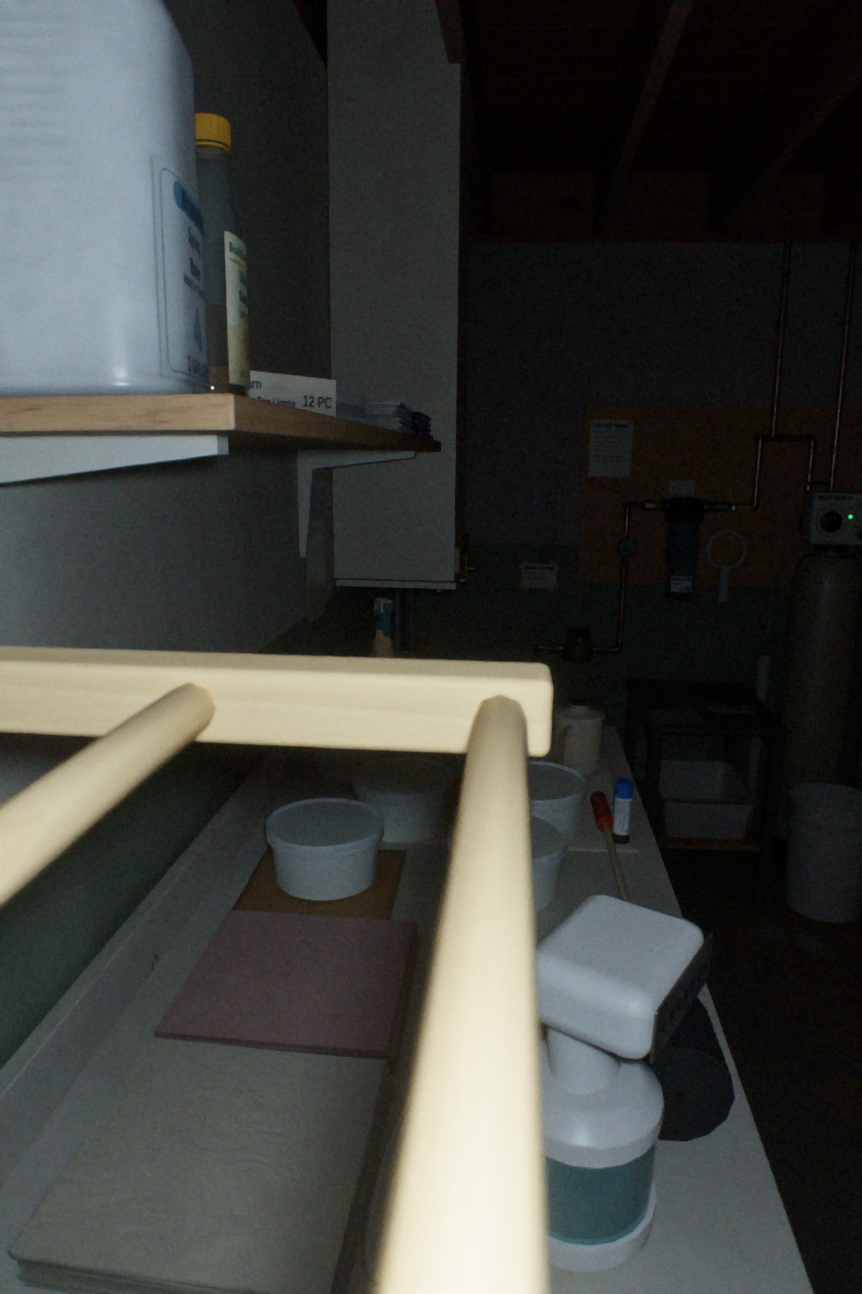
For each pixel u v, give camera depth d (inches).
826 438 112.45
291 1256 20.84
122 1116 25.38
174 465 38.50
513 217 116.13
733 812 103.90
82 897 31.10
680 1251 22.33
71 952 30.33
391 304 67.69
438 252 66.41
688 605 120.22
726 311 110.74
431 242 66.29
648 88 66.75
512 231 116.57
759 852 103.94
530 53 79.58
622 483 116.60
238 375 24.42
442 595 123.52
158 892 36.13
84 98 16.77
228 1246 21.07
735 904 106.23
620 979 19.45
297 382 31.20
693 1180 24.70
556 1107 21.38
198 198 20.95
